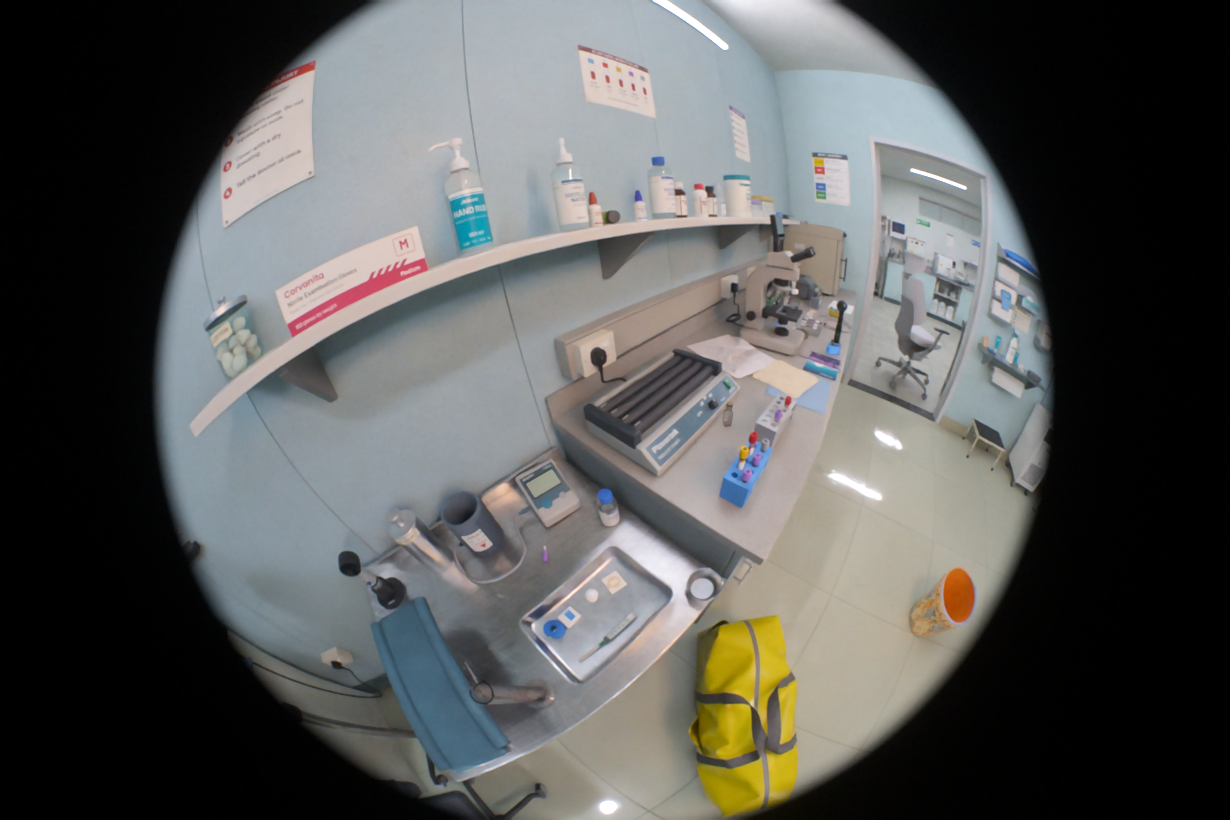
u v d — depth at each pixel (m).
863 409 1.712
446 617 0.434
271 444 0.301
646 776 0.343
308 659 0.306
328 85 0.133
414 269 0.322
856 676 0.426
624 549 0.567
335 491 0.427
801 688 0.507
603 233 0.452
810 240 1.377
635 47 0.478
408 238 0.299
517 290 0.611
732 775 0.208
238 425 0.235
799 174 1.502
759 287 0.921
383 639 0.283
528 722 0.256
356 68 0.149
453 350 0.556
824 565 0.934
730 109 0.873
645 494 0.608
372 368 0.443
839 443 1.518
